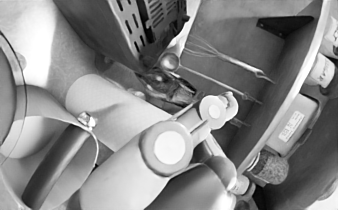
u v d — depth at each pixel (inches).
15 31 3.89
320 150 13.70
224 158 2.39
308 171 14.22
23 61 4.98
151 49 7.46
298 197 13.42
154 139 1.99
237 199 26.17
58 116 5.61
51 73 7.68
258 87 19.52
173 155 2.03
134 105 9.44
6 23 3.04
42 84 7.30
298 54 10.91
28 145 7.18
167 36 8.77
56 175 5.51
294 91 10.44
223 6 17.90
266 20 15.17
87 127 7.13
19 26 3.99
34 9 4.33
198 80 22.52
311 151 15.47
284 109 11.17
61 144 5.88
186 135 2.23
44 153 8.47
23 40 4.69
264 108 15.19
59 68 8.15
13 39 4.00
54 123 9.26
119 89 10.70
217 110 2.76
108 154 20.49
